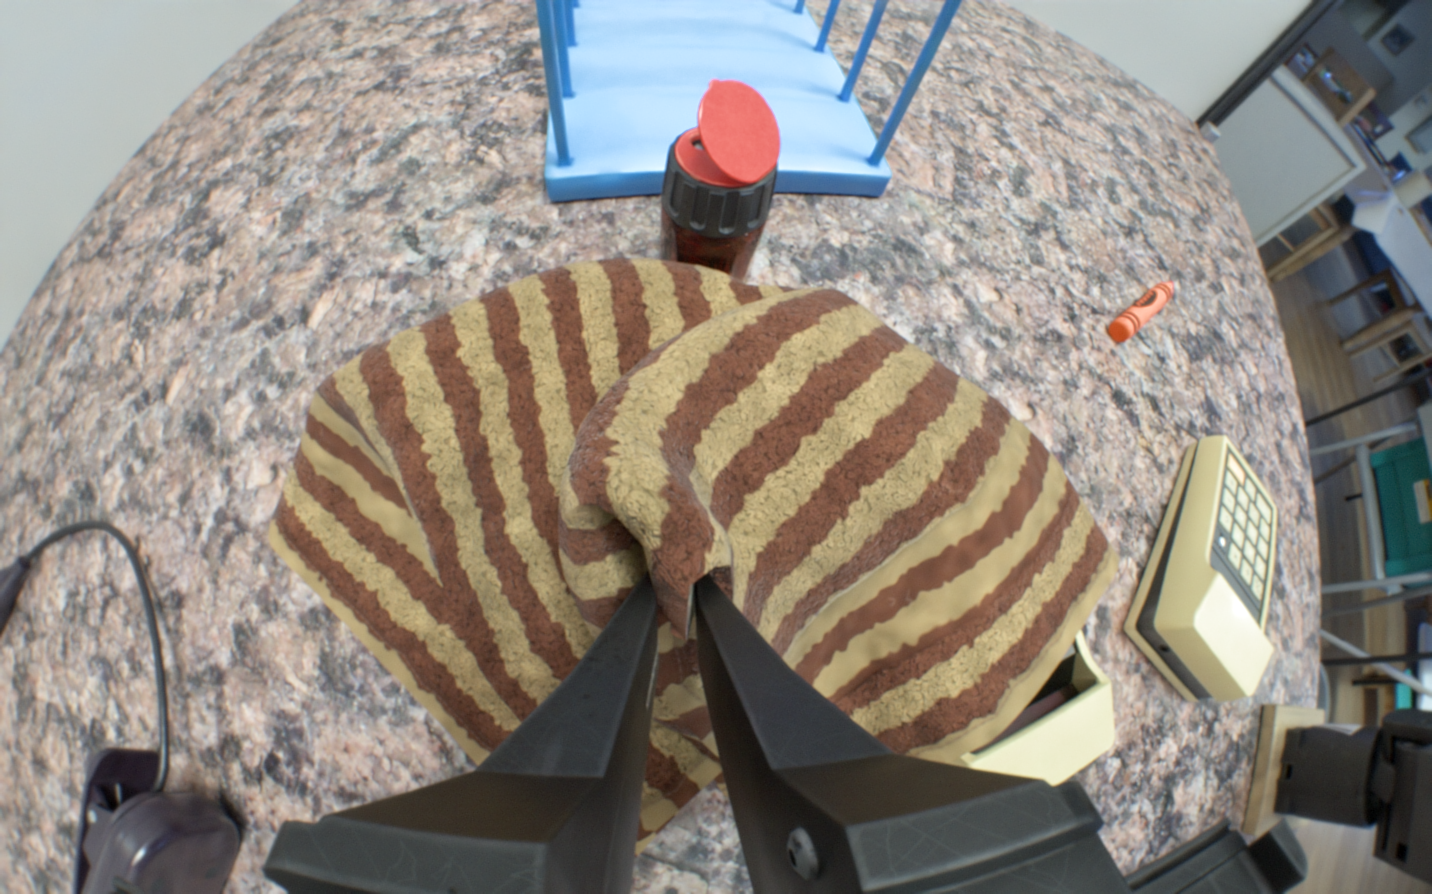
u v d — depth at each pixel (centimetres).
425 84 23.5
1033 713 15.4
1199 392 26.2
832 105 24.9
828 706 6.8
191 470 15.1
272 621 14.4
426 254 20.0
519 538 16.0
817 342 13.9
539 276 16.5
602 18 24.9
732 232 17.2
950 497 13.8
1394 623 124.3
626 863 6.6
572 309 16.5
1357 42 203.0
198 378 16.2
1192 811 17.7
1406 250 105.4
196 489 15.0
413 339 14.0
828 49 27.1
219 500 15.1
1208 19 31.8
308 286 18.6
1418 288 112.8
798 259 23.0
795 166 22.7
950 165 27.6
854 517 13.4
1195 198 35.2
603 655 7.7
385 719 14.4
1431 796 8.0
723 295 17.8
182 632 13.2
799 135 23.5
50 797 8.2
